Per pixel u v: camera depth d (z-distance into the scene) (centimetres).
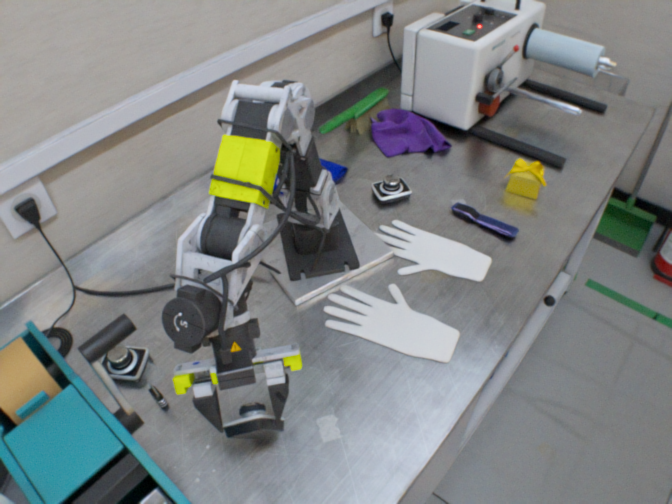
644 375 156.7
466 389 71.8
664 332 168.2
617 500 128.9
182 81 88.1
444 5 149.8
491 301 83.3
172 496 51.6
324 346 78.7
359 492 62.1
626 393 152.6
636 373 157.5
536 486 134.4
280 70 108.8
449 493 135.2
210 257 56.4
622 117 124.9
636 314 174.9
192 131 97.7
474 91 111.6
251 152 58.0
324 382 74.1
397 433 67.6
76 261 88.2
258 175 57.5
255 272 91.1
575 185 104.7
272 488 63.0
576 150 114.3
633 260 194.3
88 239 89.8
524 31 120.0
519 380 159.4
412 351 76.5
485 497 133.5
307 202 80.8
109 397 73.7
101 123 79.4
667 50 168.3
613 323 172.8
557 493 132.3
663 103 180.4
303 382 74.3
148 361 78.2
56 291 87.5
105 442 51.5
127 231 94.5
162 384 75.1
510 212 99.3
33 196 76.7
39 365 60.9
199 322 52.5
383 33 132.0
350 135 122.8
